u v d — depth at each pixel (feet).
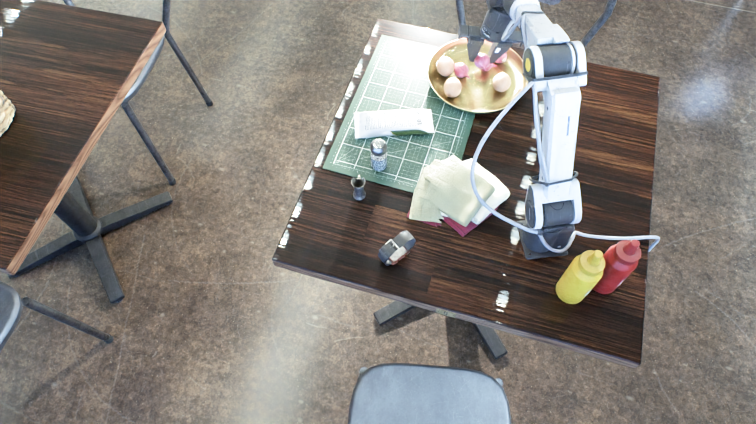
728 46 8.262
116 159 7.292
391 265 3.815
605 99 4.545
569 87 3.135
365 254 3.857
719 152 7.300
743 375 5.862
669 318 6.177
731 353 5.979
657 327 6.126
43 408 5.730
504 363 5.938
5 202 4.082
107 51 4.845
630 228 3.949
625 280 3.751
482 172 4.124
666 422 5.633
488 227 3.959
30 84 4.658
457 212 3.938
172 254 6.600
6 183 4.165
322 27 8.505
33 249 6.642
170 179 6.992
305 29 8.485
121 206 6.934
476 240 3.907
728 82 7.908
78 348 6.041
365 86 4.616
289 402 5.748
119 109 7.715
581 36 8.381
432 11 8.670
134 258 6.576
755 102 7.722
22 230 3.965
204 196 7.001
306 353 6.002
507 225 3.966
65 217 6.074
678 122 7.553
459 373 4.429
